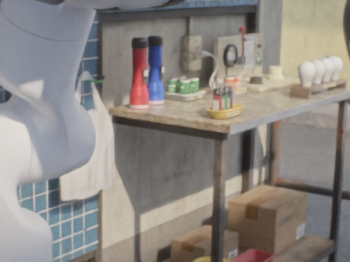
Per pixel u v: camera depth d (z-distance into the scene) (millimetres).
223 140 2119
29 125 998
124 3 813
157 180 2662
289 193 2873
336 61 2716
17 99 1023
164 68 2361
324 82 2673
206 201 2944
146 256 2669
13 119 990
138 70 2270
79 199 2258
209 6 2697
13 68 914
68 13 878
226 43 2745
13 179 987
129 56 2446
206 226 2754
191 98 2443
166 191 2716
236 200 2774
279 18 3228
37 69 912
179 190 2782
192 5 2611
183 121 2156
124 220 2539
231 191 3090
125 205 2533
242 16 2980
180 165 2766
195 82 2475
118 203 2501
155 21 2533
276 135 3229
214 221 2170
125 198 2528
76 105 1018
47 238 1042
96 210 2340
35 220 1037
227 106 2206
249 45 2877
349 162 5419
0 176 969
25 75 916
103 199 2435
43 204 2146
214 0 2718
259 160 3249
